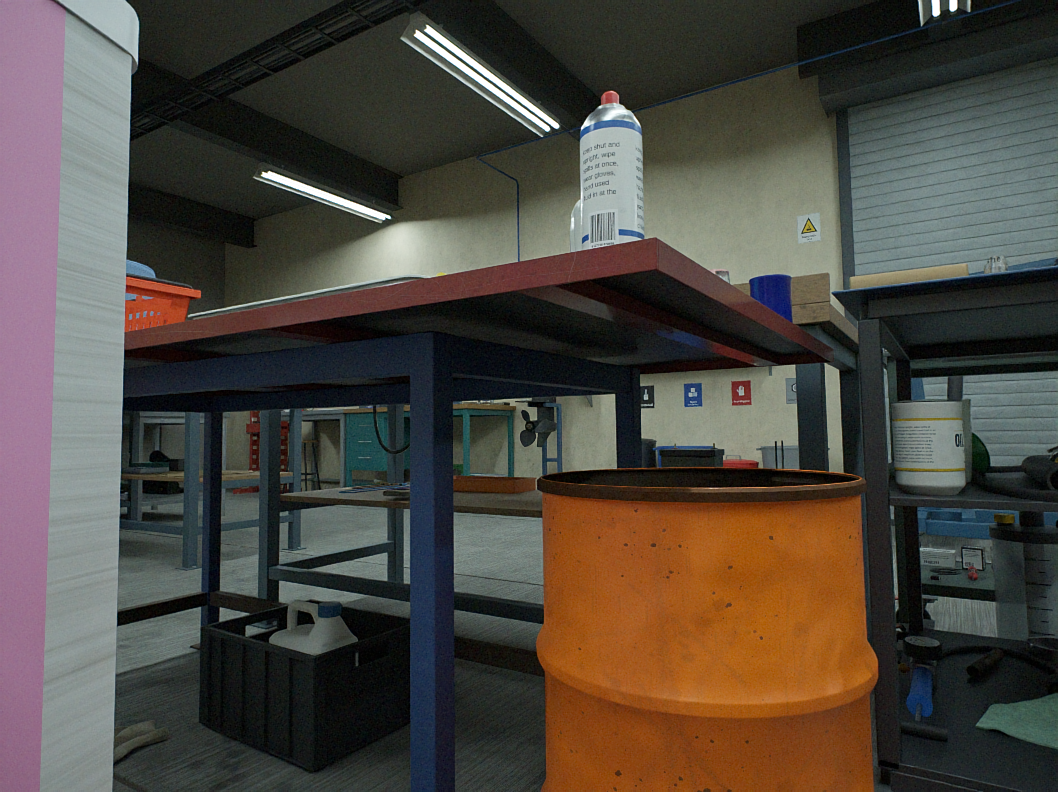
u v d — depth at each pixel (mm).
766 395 5016
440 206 6847
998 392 4178
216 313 982
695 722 617
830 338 1522
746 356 1174
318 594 2727
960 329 1322
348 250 7556
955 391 3624
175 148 6375
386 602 2581
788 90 5036
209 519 2070
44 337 468
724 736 617
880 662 967
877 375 987
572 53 4868
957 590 1705
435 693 798
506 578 2980
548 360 1064
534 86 4648
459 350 873
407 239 7073
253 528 4720
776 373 4984
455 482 2403
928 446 985
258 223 8476
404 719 1477
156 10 4315
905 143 4522
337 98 5472
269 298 8283
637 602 650
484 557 3493
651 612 643
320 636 1360
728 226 5232
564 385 1110
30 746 450
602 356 1303
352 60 4920
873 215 4606
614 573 665
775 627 625
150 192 7434
